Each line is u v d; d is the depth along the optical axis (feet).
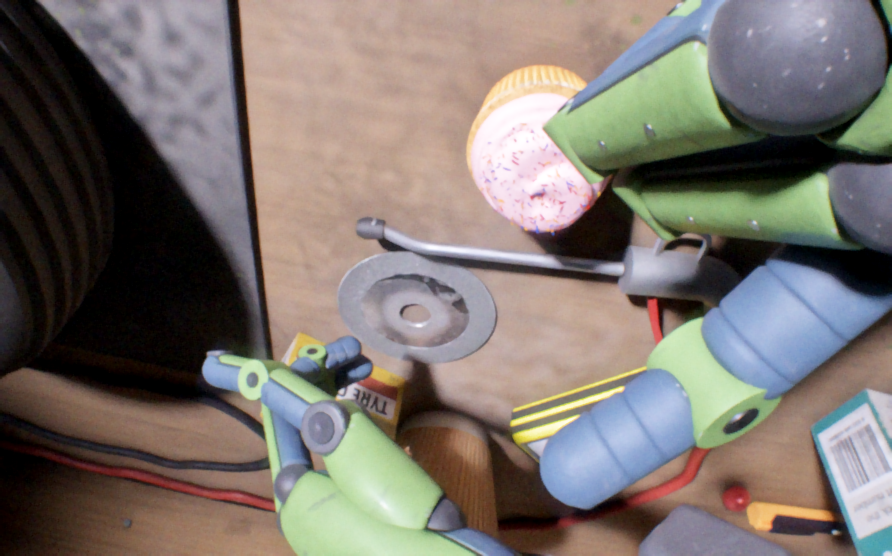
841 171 0.177
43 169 0.695
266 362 0.729
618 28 0.672
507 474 1.560
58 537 1.790
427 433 1.291
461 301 1.059
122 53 0.749
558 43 0.697
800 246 0.256
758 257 0.906
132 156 0.881
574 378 1.202
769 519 1.495
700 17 0.182
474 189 0.879
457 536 0.567
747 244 0.889
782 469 1.400
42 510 1.843
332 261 1.029
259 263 1.055
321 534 0.594
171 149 0.864
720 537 0.325
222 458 1.718
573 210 0.670
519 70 0.725
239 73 0.774
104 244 0.926
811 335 0.248
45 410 1.656
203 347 1.253
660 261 0.872
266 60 0.756
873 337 1.009
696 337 0.292
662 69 0.202
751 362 0.262
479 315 1.082
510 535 1.899
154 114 0.819
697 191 0.271
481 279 1.018
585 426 0.309
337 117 0.812
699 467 1.371
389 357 1.220
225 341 1.225
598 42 0.688
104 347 1.310
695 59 0.180
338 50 0.736
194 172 0.893
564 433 0.317
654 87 0.211
